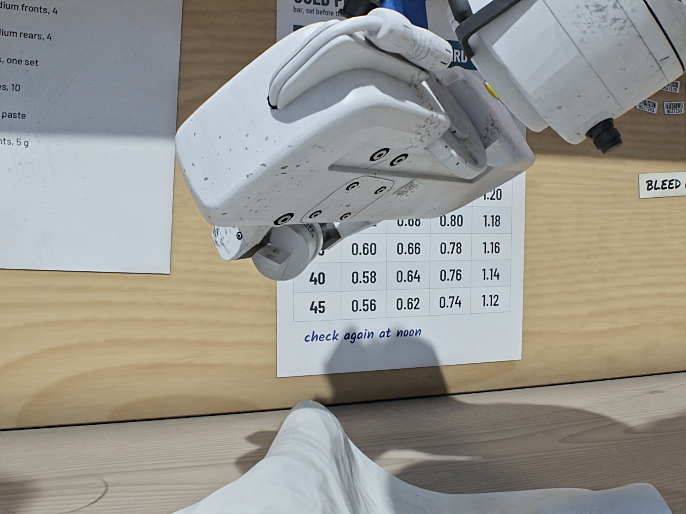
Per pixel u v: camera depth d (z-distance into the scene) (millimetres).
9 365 398
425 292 481
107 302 414
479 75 483
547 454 368
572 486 323
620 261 535
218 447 379
